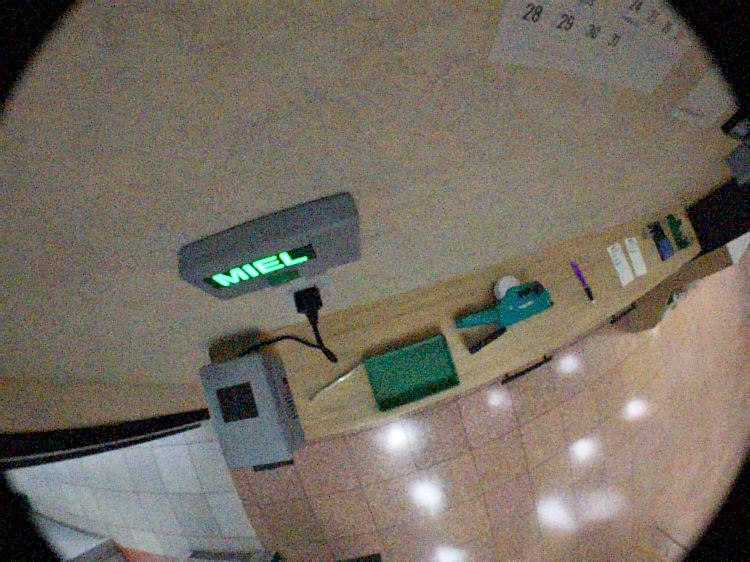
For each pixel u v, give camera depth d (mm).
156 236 174
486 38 102
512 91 143
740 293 1663
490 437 1392
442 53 111
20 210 75
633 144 227
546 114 169
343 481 1326
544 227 473
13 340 174
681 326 1552
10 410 239
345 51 100
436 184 241
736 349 1460
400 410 556
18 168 57
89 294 194
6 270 96
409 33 96
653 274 648
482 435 1397
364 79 119
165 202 148
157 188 134
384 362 577
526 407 1433
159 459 1289
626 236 679
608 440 1345
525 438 1384
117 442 648
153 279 227
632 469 1260
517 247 557
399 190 234
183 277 194
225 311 384
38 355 251
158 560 1034
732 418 1230
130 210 137
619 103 154
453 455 1369
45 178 75
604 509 1191
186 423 1034
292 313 510
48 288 148
